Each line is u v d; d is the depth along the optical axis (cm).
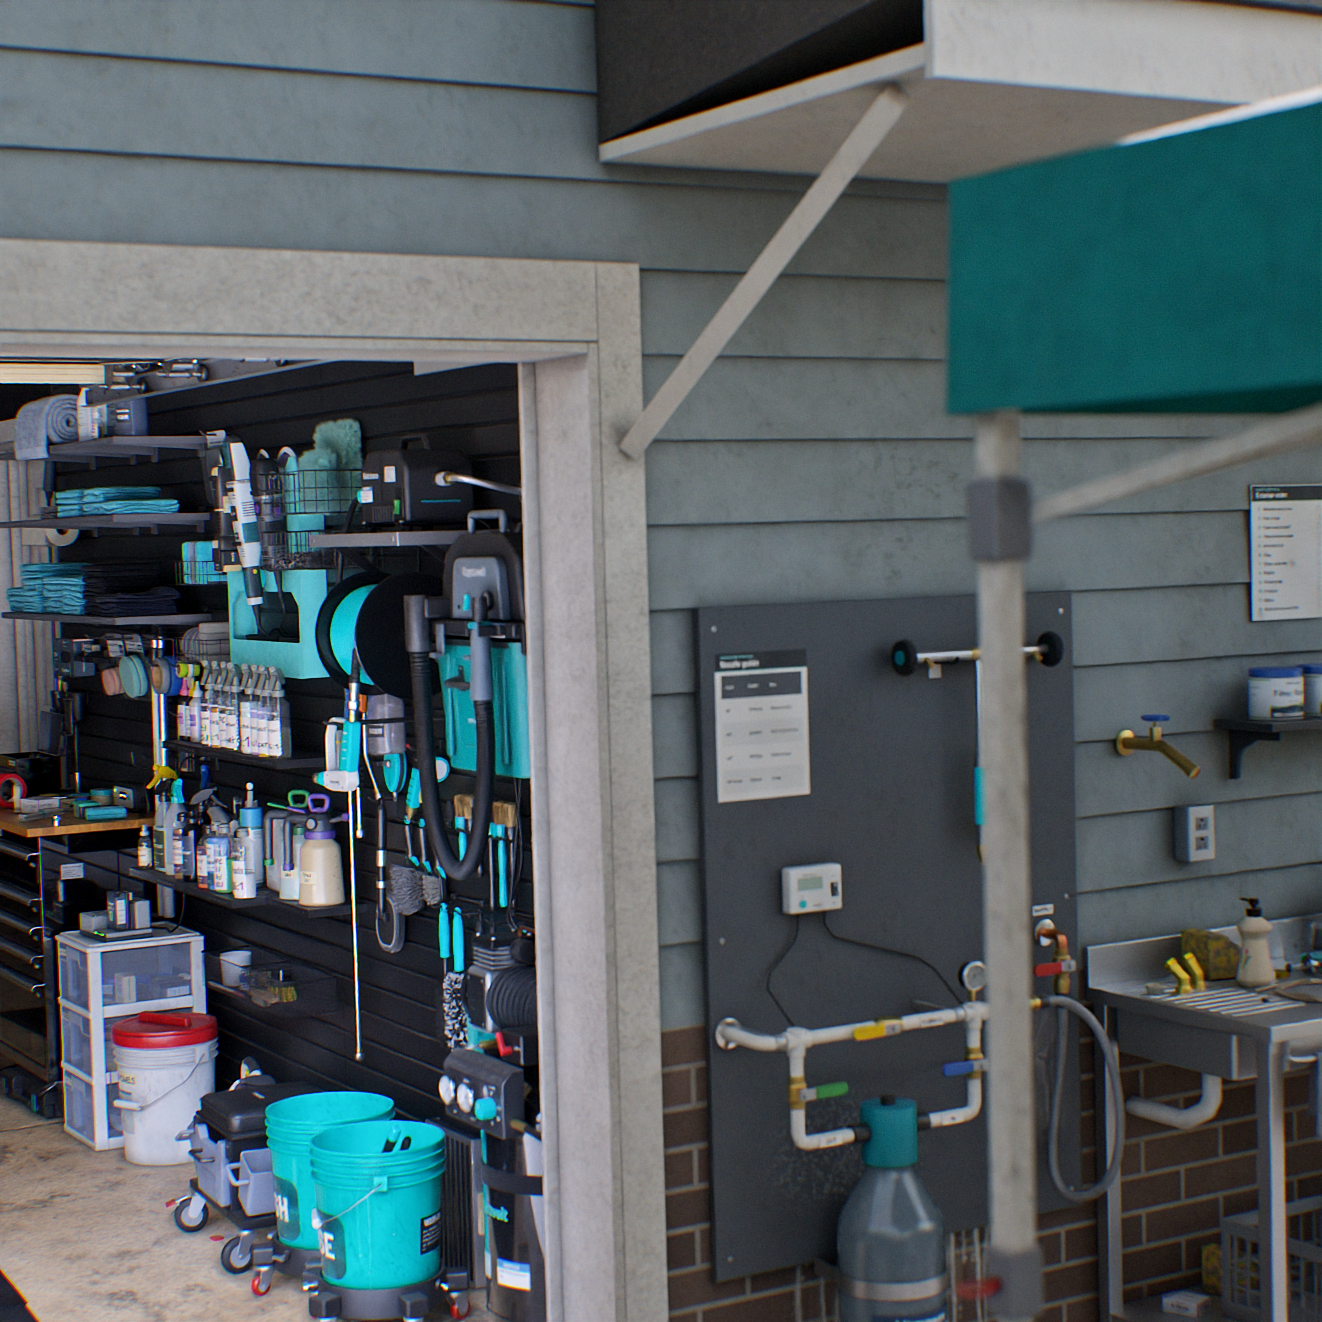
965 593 470.5
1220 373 208.2
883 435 459.3
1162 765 498.8
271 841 659.3
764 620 444.5
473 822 499.2
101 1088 723.2
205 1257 612.7
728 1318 448.2
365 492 574.4
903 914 462.9
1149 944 495.7
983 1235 478.1
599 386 426.2
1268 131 201.9
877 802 458.9
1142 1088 498.2
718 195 439.9
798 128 395.7
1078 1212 490.5
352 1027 656.7
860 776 456.7
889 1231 438.2
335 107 401.1
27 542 848.2
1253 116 203.4
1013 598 239.2
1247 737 501.8
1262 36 374.0
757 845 445.4
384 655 558.3
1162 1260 502.6
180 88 387.6
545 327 420.0
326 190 400.9
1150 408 254.7
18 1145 733.4
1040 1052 481.2
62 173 378.4
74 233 379.0
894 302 460.4
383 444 619.4
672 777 439.2
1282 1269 450.1
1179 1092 503.4
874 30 368.7
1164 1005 468.9
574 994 441.4
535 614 443.5
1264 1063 447.8
